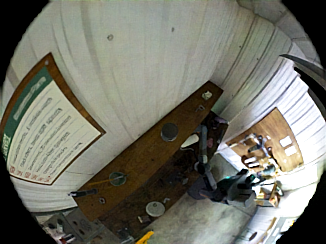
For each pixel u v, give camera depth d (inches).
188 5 6.75
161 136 25.55
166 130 23.43
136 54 9.51
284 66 12.14
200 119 30.55
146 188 31.69
